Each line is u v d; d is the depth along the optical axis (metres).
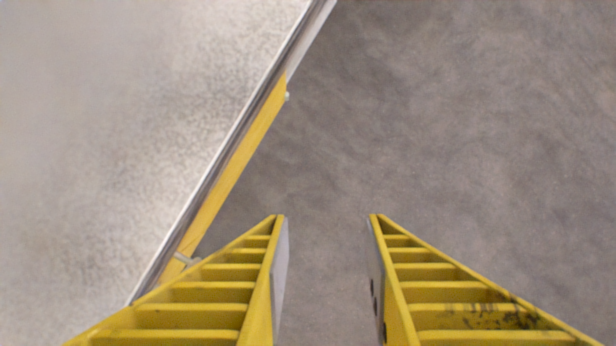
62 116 0.251
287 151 1.157
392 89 1.168
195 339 0.073
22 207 0.251
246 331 0.074
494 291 0.087
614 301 1.222
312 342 1.176
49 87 0.250
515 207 1.197
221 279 0.100
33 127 0.250
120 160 0.254
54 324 0.254
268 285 0.096
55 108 0.251
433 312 0.080
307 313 1.173
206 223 0.861
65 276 0.254
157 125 0.254
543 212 1.202
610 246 1.216
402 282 0.091
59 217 0.253
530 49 1.187
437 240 1.187
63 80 0.251
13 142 0.250
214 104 0.256
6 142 0.250
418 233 1.184
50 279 0.254
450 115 1.179
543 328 0.077
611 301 1.221
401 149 1.174
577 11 1.191
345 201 1.170
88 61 0.251
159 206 0.256
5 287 0.252
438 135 1.179
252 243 0.116
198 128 0.256
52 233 0.253
